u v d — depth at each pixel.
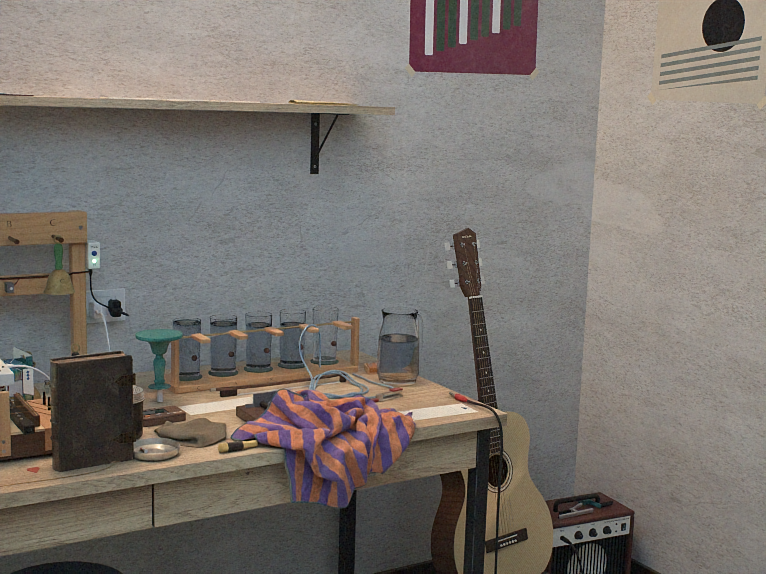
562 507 3.098
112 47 2.430
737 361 2.832
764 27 2.689
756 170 2.740
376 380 2.567
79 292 2.378
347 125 2.783
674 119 2.969
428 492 3.125
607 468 3.296
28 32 2.329
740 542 2.862
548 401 3.316
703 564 2.981
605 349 3.270
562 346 3.310
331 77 2.736
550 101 3.126
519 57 3.040
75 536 1.880
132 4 2.438
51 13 2.348
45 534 1.850
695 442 2.978
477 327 2.800
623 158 3.150
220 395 2.380
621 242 3.180
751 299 2.780
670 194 3.000
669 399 3.053
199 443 2.036
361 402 2.183
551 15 3.076
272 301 2.752
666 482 3.084
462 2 2.908
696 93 2.894
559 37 3.105
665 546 3.103
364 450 2.081
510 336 3.192
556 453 3.371
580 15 3.133
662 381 3.072
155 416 2.161
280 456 2.038
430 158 2.937
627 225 3.154
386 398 2.396
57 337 2.473
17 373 2.129
